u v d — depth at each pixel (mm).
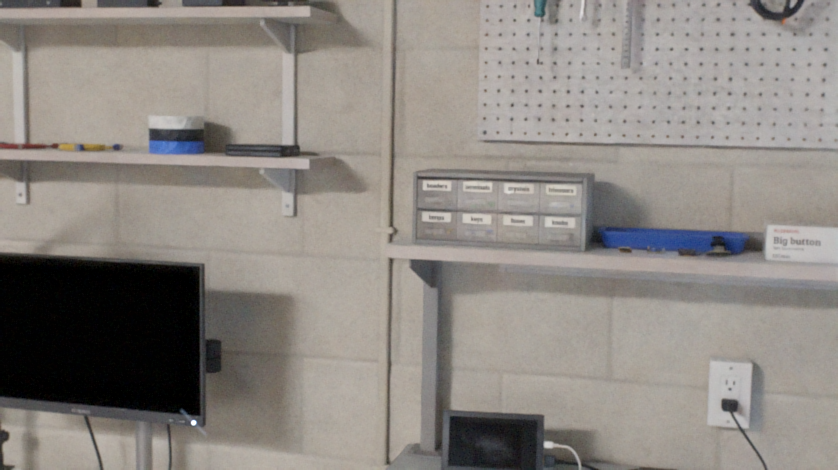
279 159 1900
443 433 1848
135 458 2223
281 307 2104
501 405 2015
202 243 2132
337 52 2019
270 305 2109
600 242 1884
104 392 1949
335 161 2028
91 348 1946
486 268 1993
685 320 1908
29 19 2030
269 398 2131
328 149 2044
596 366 1957
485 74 1927
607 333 1946
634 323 1931
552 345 1974
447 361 2028
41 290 1959
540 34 1894
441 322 2023
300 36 2035
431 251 1783
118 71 2139
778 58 1798
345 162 2038
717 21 1816
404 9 1978
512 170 1958
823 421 1866
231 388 2150
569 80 1890
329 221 2059
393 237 2029
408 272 2030
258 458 2151
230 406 2155
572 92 1891
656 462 1948
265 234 2096
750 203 1858
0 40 2118
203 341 1891
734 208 1868
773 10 1792
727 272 1665
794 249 1675
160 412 1924
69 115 2177
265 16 1879
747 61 1811
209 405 2167
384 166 2005
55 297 1954
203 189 2119
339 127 2034
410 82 1989
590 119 1888
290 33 2026
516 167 1956
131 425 2217
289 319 2102
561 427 1986
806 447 1878
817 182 1827
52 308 1958
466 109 1968
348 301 2067
